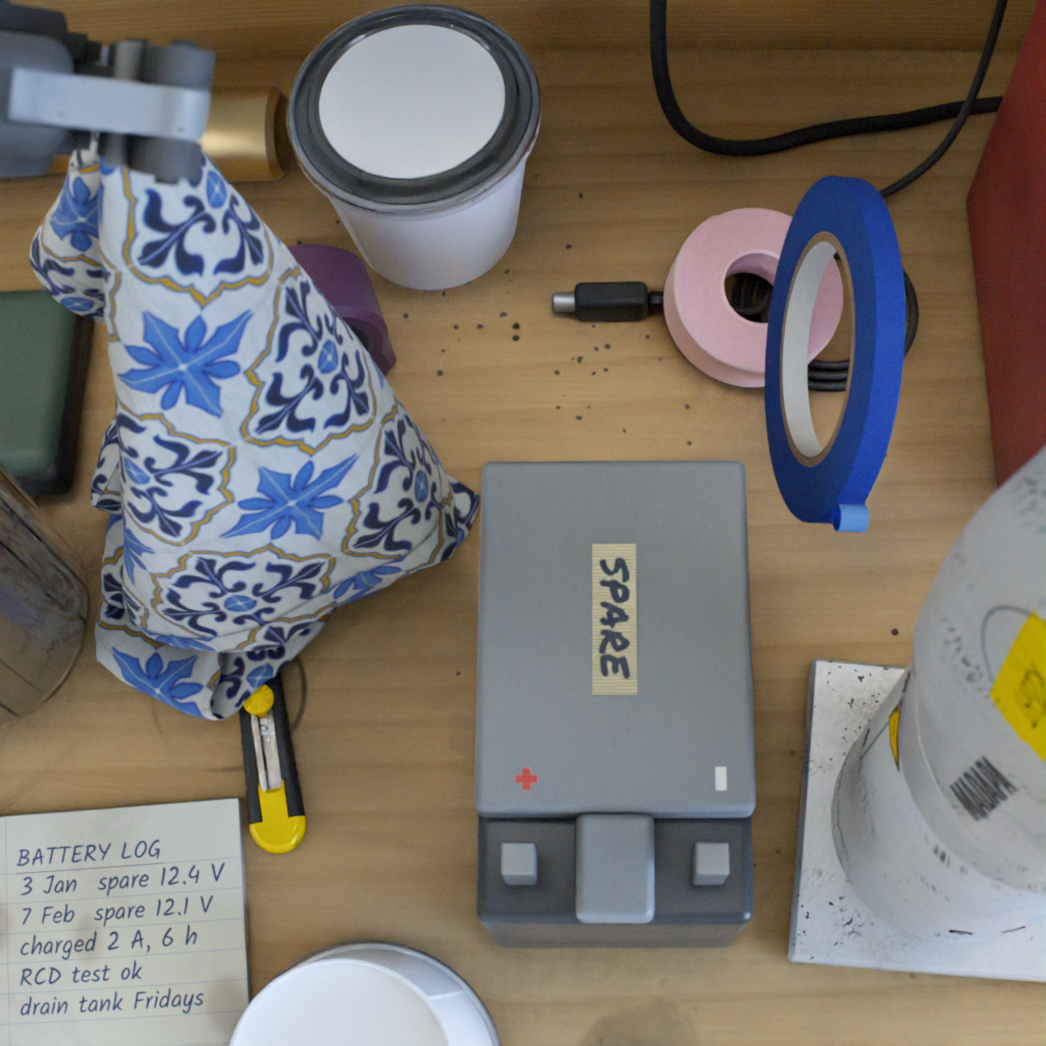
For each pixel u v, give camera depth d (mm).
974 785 380
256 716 607
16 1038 568
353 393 513
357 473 529
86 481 651
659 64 641
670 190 685
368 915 585
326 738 609
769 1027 563
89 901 585
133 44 291
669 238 676
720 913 491
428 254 634
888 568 621
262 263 453
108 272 420
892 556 623
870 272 510
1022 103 560
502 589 516
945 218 674
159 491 504
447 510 584
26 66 266
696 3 678
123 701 618
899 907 529
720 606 510
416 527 565
